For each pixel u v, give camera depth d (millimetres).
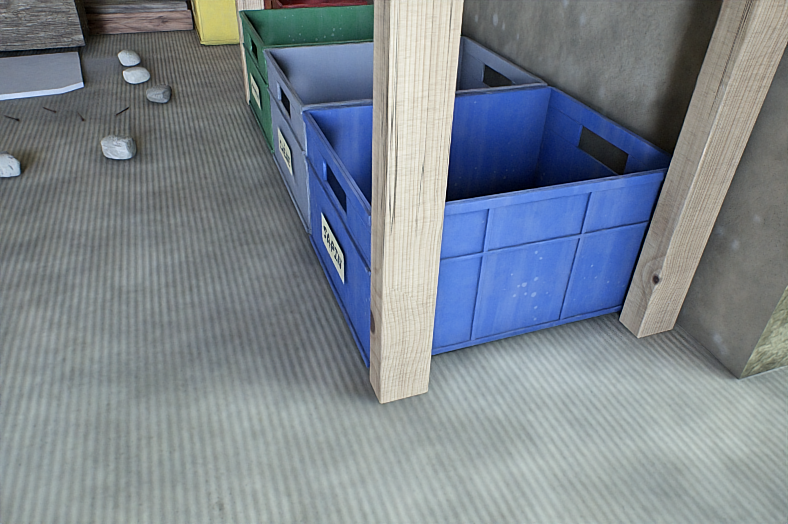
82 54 1750
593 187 665
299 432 638
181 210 1018
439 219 555
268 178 1125
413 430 644
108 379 693
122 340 748
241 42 1357
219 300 819
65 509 557
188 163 1171
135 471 593
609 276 768
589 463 615
